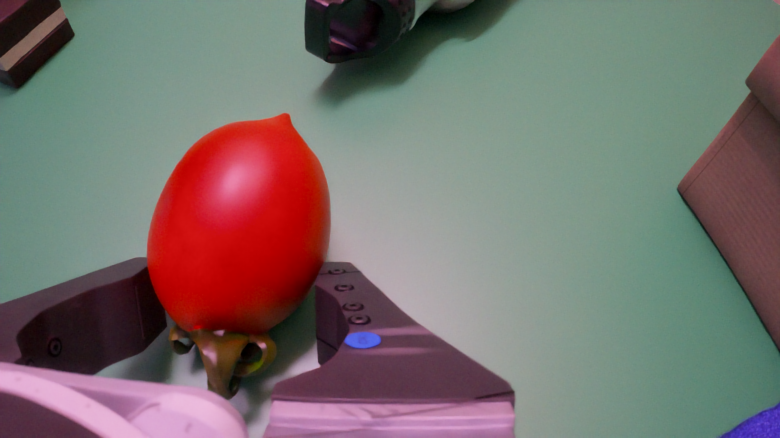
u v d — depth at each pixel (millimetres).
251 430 152
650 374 168
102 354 127
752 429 147
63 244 183
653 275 191
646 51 275
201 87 233
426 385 83
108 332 128
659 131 237
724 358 172
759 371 168
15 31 213
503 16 279
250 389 160
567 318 180
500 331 176
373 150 217
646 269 192
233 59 245
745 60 287
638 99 249
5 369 57
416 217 200
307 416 74
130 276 134
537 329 177
